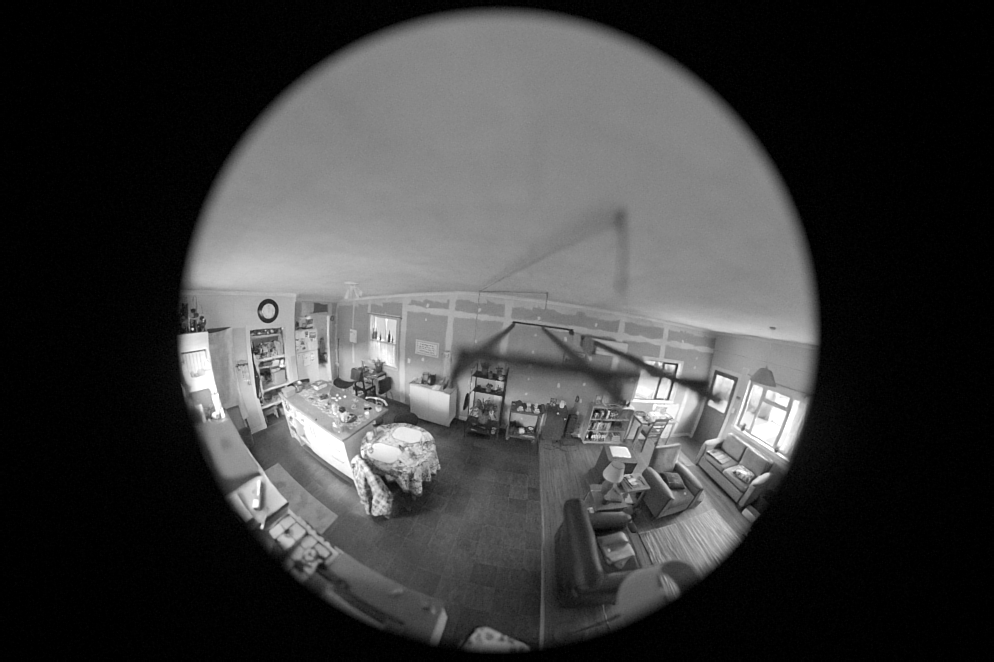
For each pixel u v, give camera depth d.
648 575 0.292
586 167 0.287
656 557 0.873
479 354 0.466
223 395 1.061
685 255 0.503
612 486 1.655
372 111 0.157
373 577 0.450
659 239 0.475
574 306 3.598
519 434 3.648
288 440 1.862
